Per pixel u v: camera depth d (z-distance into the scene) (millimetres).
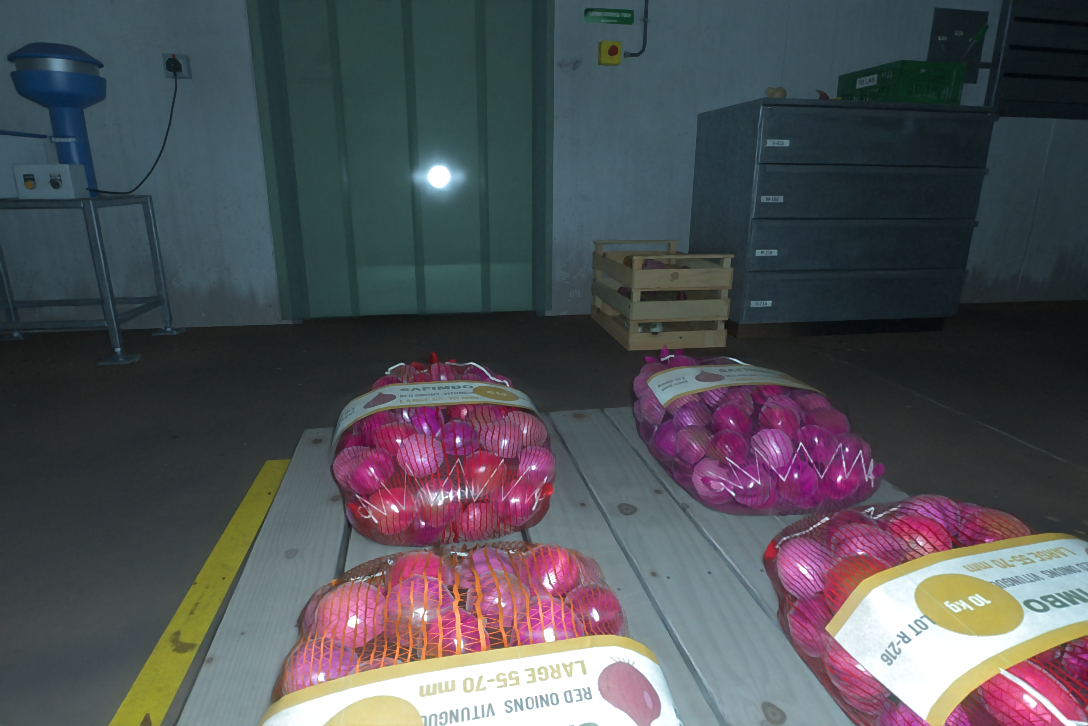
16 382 1928
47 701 747
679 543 844
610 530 876
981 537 591
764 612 711
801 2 2702
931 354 2304
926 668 446
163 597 940
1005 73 3028
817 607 576
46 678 782
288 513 912
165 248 2554
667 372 1053
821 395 989
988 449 1482
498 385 992
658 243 2909
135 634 862
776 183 2298
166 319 2541
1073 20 3010
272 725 379
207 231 2563
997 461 1418
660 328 2536
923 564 521
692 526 886
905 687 452
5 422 1609
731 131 2456
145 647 839
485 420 846
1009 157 3091
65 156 2099
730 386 1039
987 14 2852
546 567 533
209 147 2474
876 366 2150
